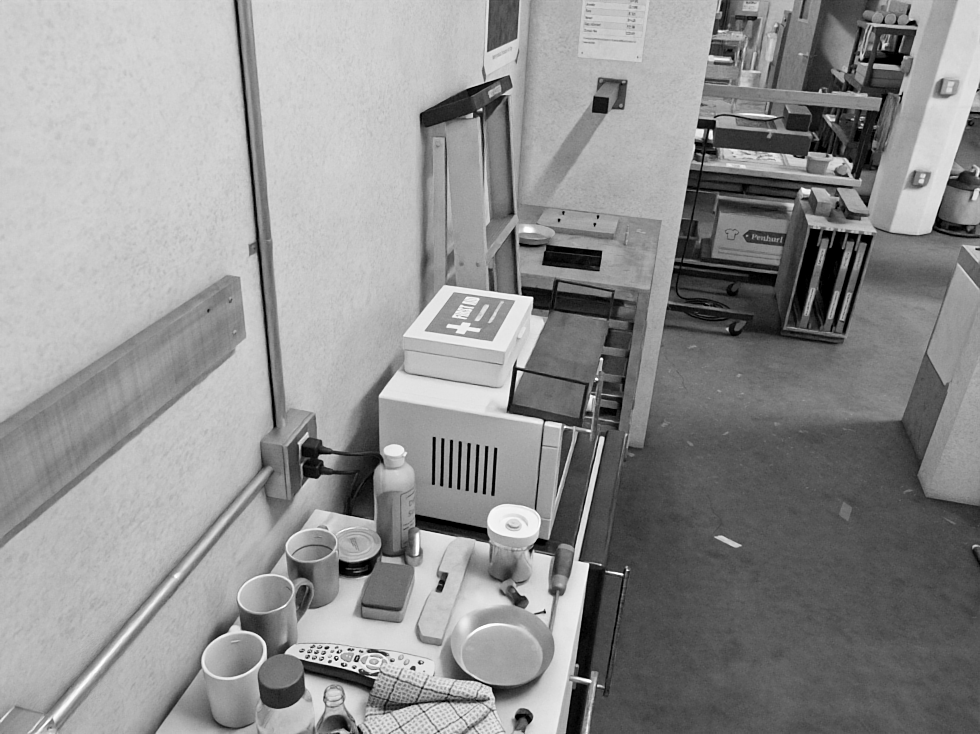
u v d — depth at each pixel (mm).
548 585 1294
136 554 943
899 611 2548
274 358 1188
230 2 957
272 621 1094
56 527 802
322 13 1195
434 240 1824
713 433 3449
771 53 11698
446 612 1209
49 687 829
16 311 708
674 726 2125
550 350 1538
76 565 841
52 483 759
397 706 1060
